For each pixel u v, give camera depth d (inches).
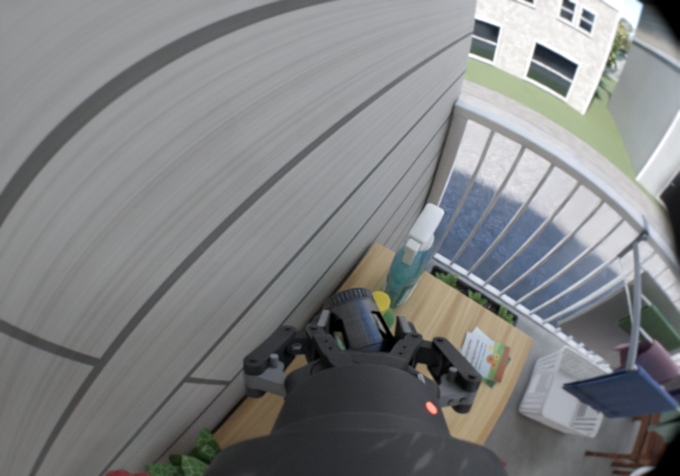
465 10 14.37
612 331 20.61
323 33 6.40
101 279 4.81
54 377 3.94
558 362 30.20
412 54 11.47
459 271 48.66
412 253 11.32
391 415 2.52
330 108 8.84
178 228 6.28
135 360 6.79
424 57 12.85
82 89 2.70
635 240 14.86
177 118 4.72
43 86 2.00
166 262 6.44
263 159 7.61
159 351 7.68
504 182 28.34
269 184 8.46
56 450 3.81
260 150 7.31
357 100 9.92
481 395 15.12
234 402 16.81
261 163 7.64
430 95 17.16
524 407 32.63
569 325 28.26
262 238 9.72
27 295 3.02
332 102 8.73
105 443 6.38
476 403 14.87
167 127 4.64
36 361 3.36
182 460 9.49
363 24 7.39
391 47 9.60
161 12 2.97
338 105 9.11
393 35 9.16
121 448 7.45
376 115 11.95
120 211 4.63
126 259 5.27
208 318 9.32
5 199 2.14
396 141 16.03
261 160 7.57
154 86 3.88
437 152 29.96
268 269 11.25
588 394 15.87
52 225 3.28
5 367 2.38
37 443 3.00
